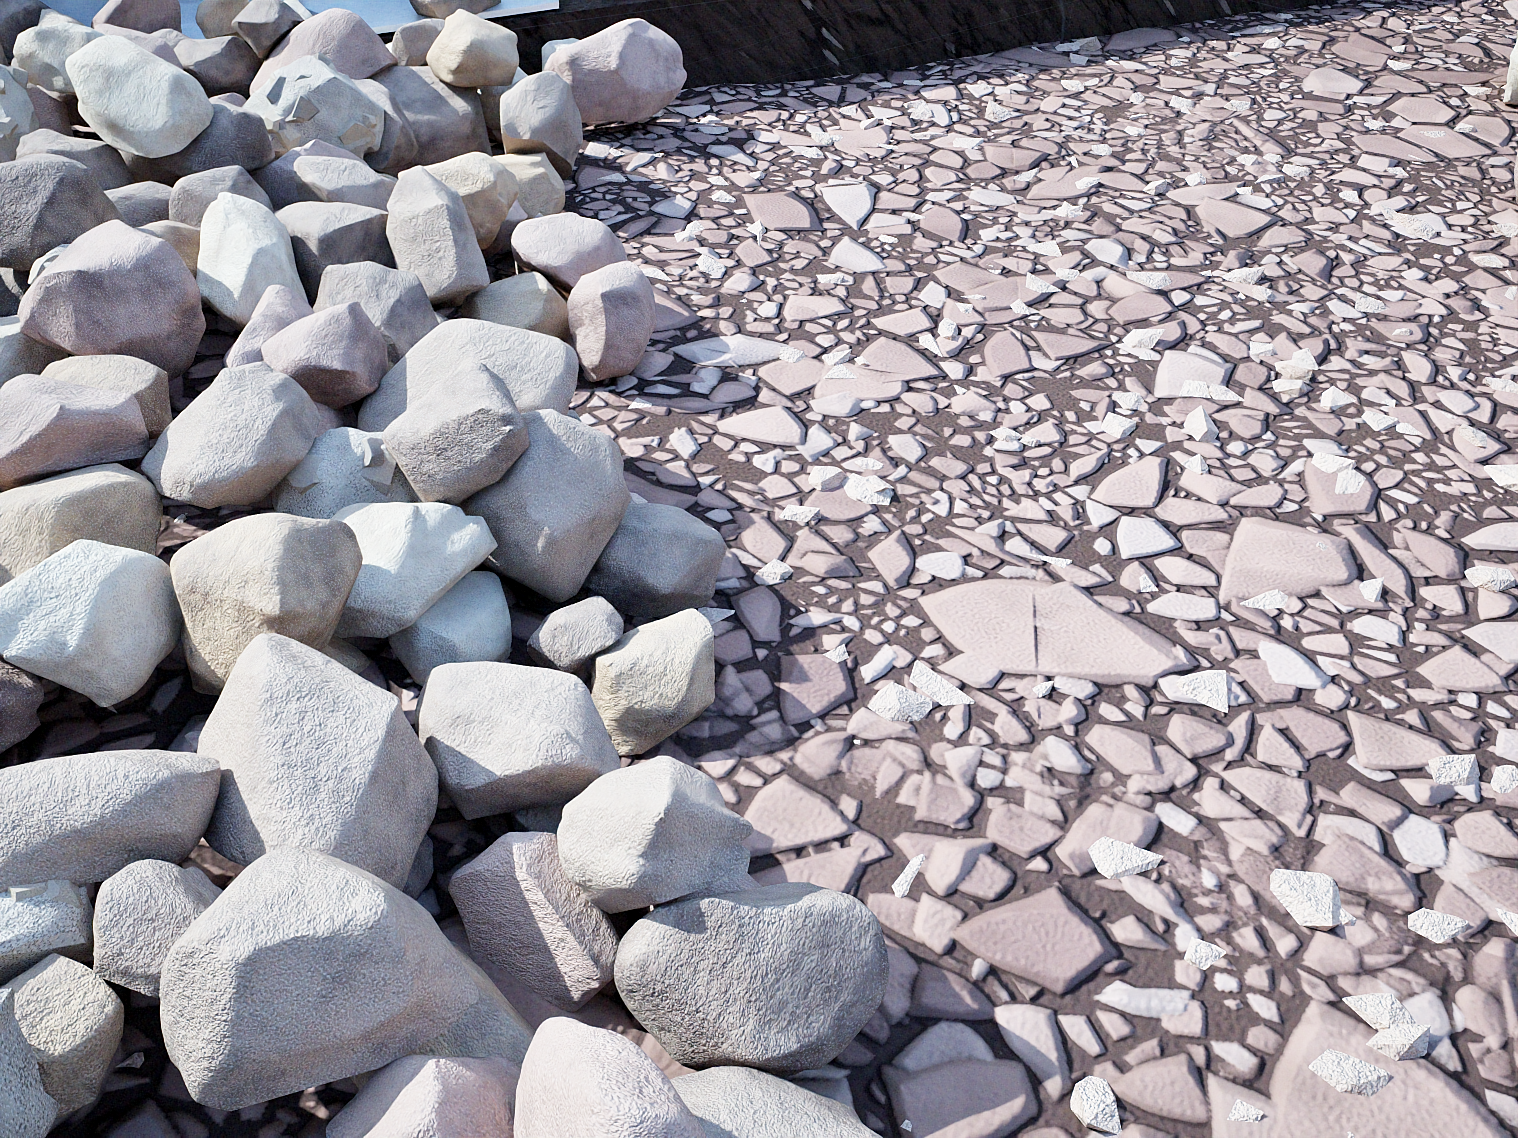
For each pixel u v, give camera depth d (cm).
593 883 24.2
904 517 40.5
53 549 28.7
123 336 35.6
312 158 46.1
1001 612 37.2
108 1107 23.1
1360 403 47.0
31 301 34.9
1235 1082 26.2
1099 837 31.0
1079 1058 26.6
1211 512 41.5
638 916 28.3
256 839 24.1
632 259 53.0
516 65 54.3
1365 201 60.1
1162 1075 26.3
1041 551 39.6
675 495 40.3
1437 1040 27.3
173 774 23.5
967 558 39.0
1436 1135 25.6
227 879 27.2
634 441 42.4
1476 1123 25.8
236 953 19.6
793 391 45.7
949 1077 25.9
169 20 56.8
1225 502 42.0
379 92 51.7
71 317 34.9
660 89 61.8
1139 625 37.2
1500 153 64.2
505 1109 21.0
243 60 55.3
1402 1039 26.9
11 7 55.3
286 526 28.3
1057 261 55.3
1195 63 74.2
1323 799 32.4
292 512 32.8
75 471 30.8
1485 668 36.3
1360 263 55.3
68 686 27.5
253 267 40.4
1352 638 37.2
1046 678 35.1
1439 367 48.9
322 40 53.1
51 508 28.7
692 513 39.7
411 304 39.4
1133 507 41.8
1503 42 77.0
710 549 34.9
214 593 27.7
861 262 54.3
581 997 25.8
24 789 22.7
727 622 35.9
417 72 55.6
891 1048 26.3
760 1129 21.9
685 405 44.3
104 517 29.6
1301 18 81.0
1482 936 29.4
